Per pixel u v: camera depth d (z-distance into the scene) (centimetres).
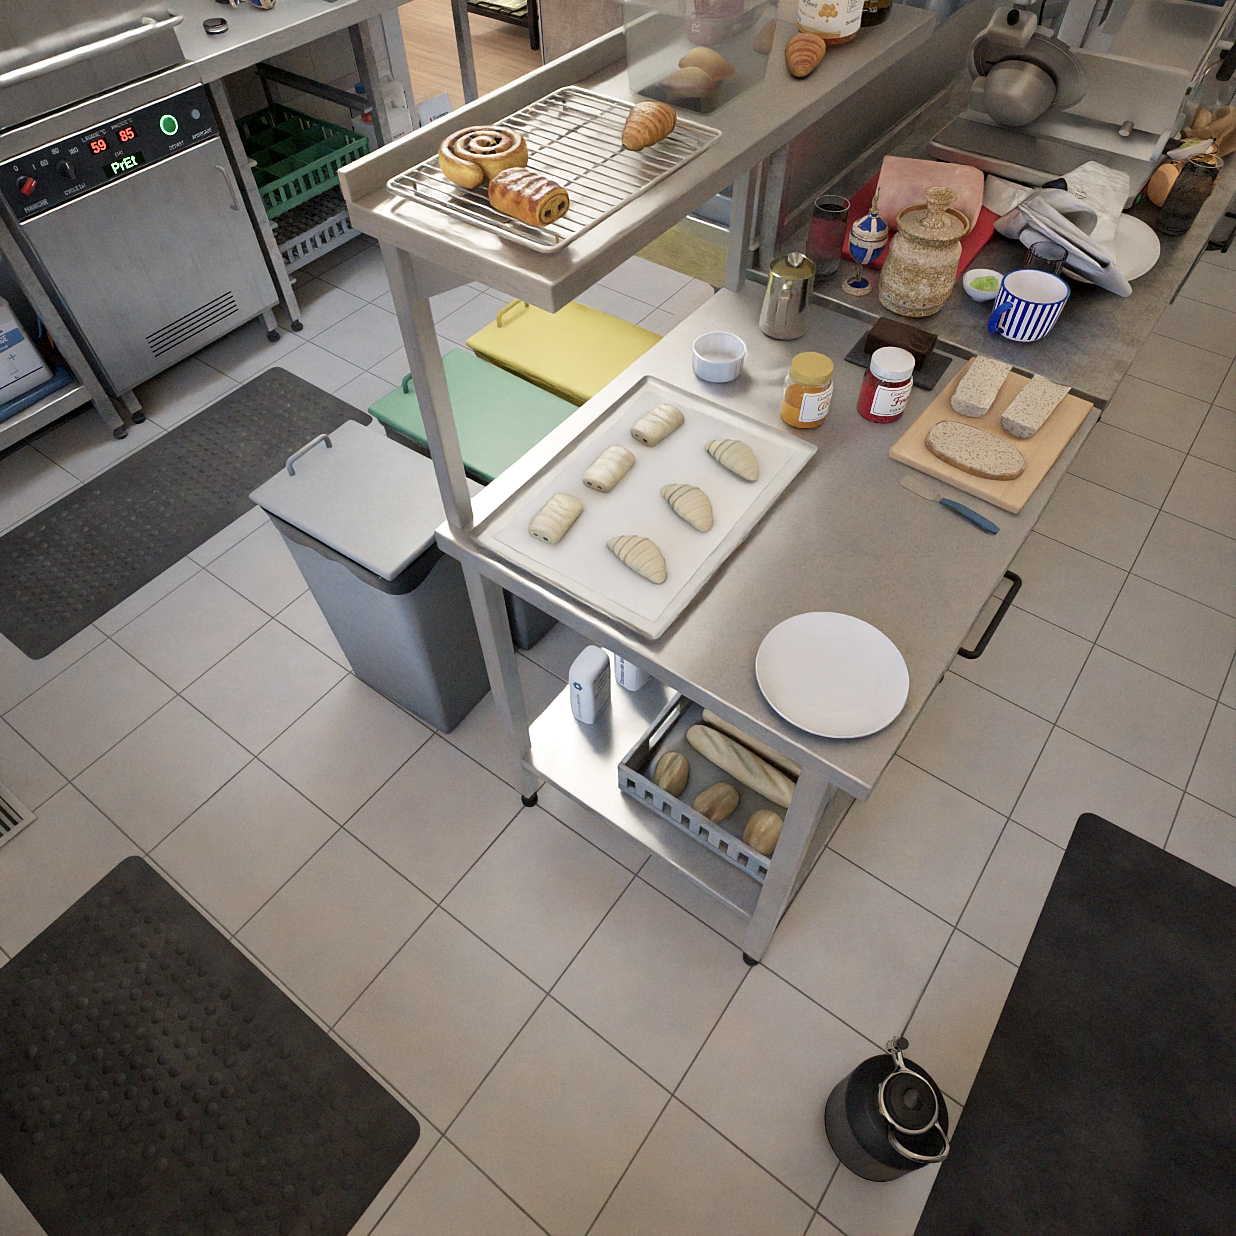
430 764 201.3
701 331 153.6
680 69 98.5
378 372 294.4
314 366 296.8
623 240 81.8
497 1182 150.5
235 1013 167.3
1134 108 176.6
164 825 192.4
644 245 85.2
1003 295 146.0
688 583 116.8
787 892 139.3
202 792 197.4
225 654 221.4
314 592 187.4
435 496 165.3
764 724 103.6
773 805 167.3
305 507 163.8
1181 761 200.0
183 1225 146.3
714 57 101.0
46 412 251.4
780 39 111.5
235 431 274.4
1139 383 286.8
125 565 239.7
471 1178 150.9
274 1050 163.1
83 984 170.8
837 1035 164.6
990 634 123.3
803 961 173.1
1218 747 202.1
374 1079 160.5
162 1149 153.4
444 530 123.9
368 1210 148.2
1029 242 157.5
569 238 77.7
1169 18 179.9
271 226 283.4
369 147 304.4
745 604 115.0
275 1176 150.5
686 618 113.6
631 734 178.3
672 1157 152.6
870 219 150.4
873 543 121.6
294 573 238.3
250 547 244.5
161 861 187.3
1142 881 181.6
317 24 260.2
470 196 86.3
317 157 303.4
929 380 143.1
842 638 110.3
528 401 182.9
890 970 171.8
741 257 155.8
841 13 105.9
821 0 105.1
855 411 139.5
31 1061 162.3
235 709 211.1
